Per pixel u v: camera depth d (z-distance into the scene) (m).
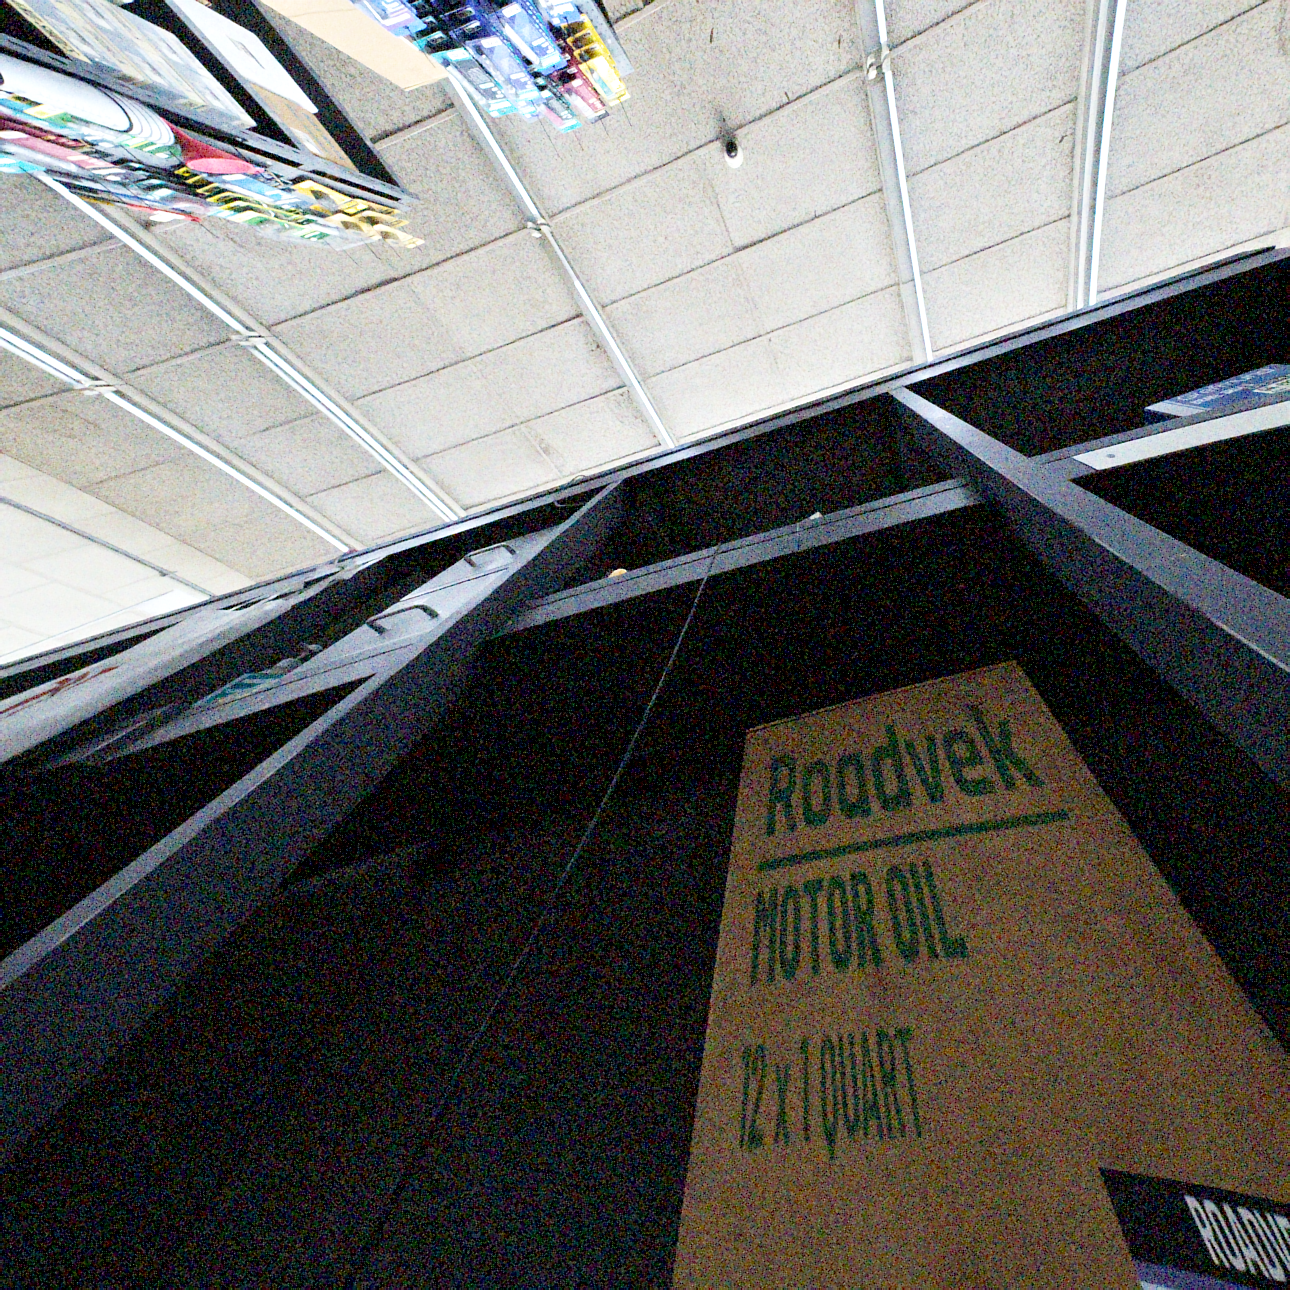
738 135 1.885
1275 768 0.168
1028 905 0.205
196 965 0.273
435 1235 0.457
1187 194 2.037
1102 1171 0.159
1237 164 1.987
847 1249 0.168
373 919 0.732
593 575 0.790
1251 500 0.405
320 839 0.318
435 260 2.156
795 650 0.529
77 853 0.701
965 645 0.524
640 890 0.603
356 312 2.290
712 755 0.665
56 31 1.137
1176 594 0.181
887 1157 0.176
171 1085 0.667
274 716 0.503
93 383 2.420
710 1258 0.180
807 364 2.434
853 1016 0.202
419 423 2.626
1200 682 0.187
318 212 1.749
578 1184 0.439
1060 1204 0.158
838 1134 0.184
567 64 1.233
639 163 1.939
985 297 2.248
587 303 2.166
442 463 2.778
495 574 0.681
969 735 0.275
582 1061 0.495
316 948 0.734
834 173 1.957
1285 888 0.438
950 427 0.452
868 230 2.078
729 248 2.113
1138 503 0.407
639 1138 0.442
